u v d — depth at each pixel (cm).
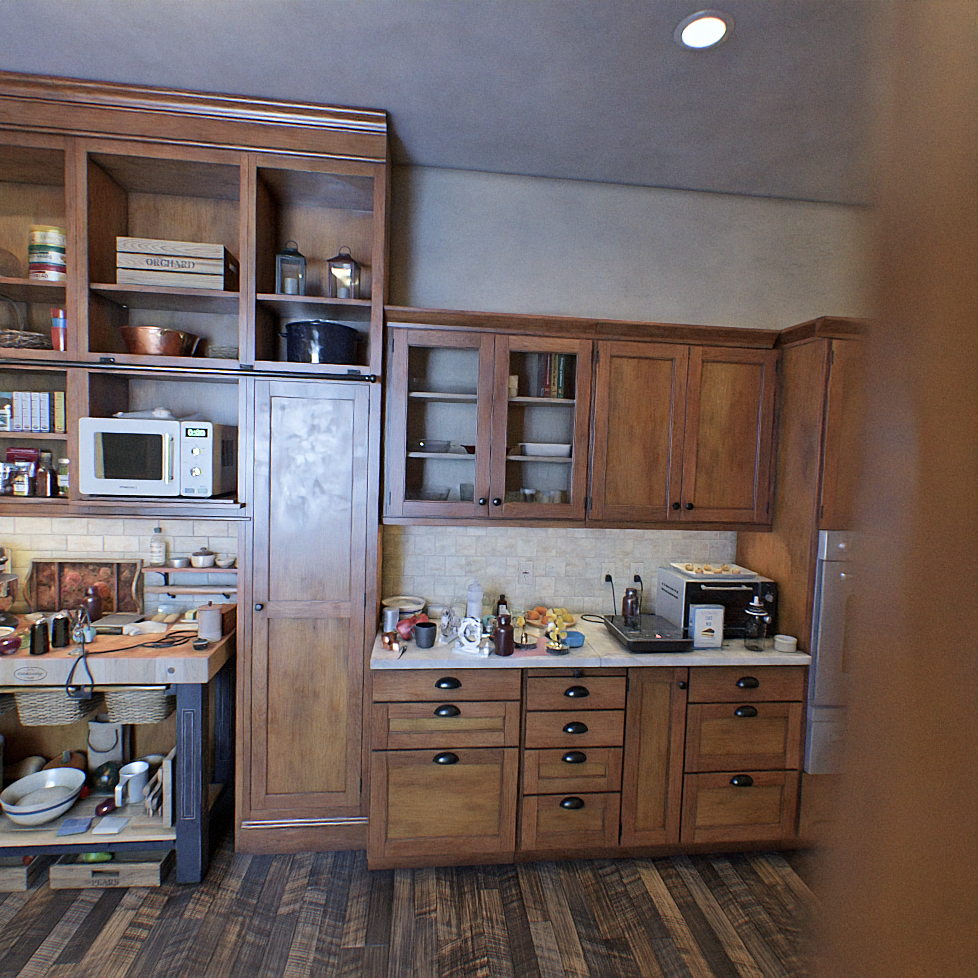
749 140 244.9
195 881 230.3
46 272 234.6
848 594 17.3
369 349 278.3
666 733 244.4
